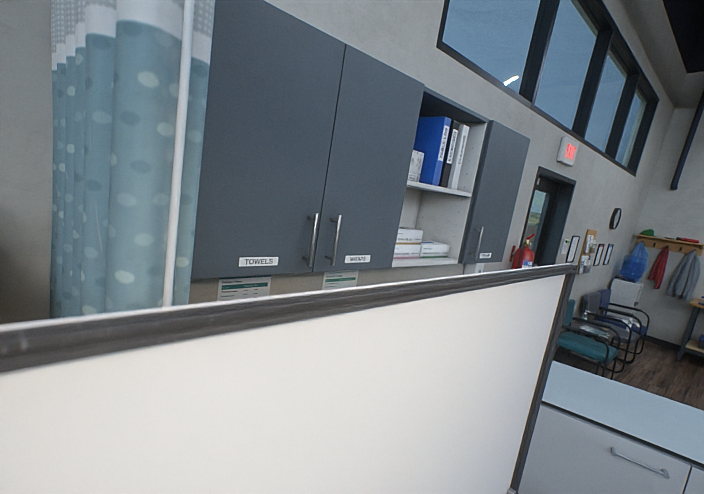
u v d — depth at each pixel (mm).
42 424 249
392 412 557
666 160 5916
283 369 385
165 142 485
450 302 601
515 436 1056
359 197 1283
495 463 982
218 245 979
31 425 245
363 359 476
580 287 4740
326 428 457
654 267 5958
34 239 993
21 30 896
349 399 475
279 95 996
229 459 364
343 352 445
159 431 307
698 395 4300
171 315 283
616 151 4409
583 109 3562
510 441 1033
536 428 1740
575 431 1659
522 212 3025
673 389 4342
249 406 365
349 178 1232
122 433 286
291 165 1072
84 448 270
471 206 1837
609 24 3332
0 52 882
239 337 339
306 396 419
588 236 4368
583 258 4438
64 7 738
